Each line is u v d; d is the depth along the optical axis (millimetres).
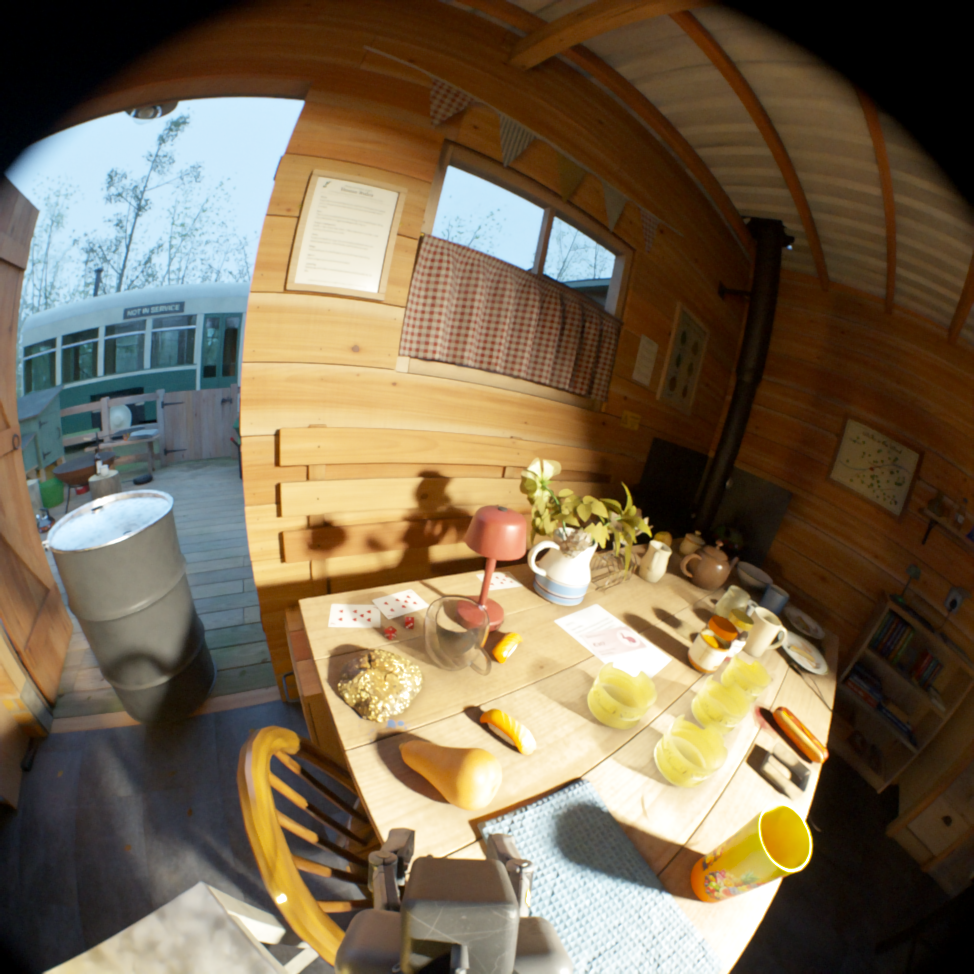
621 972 163
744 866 191
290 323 633
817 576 1497
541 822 315
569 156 612
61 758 550
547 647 599
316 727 846
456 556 1282
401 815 306
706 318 1369
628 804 346
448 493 1082
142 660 774
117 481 1924
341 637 526
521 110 476
